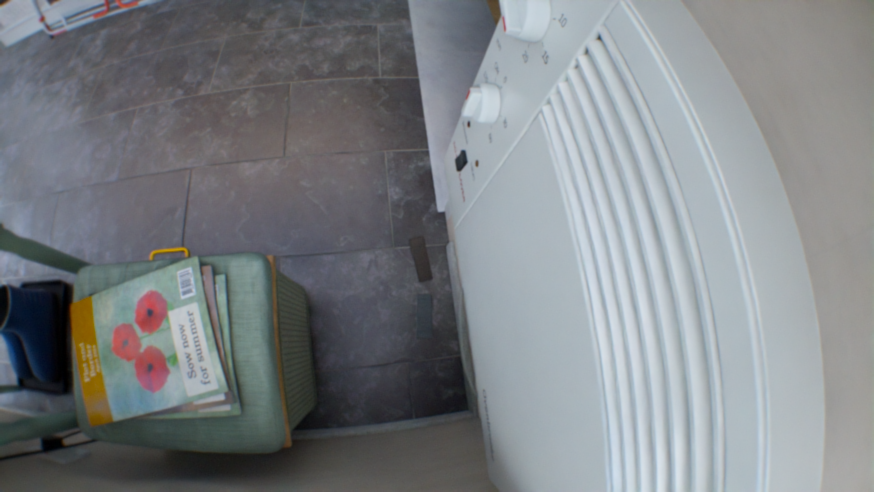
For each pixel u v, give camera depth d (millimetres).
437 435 654
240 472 449
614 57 136
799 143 113
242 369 415
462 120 388
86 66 843
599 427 168
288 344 543
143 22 950
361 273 855
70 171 737
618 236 160
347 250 865
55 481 233
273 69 981
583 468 181
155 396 354
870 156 74
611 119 151
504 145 279
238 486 391
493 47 274
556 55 184
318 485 421
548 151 211
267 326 448
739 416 83
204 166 848
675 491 106
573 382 198
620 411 151
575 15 157
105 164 776
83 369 330
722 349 95
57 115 766
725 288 95
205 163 850
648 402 138
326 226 871
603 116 153
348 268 852
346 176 921
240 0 1056
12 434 208
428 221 929
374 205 913
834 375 93
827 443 87
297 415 520
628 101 139
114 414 325
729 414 87
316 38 1050
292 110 949
